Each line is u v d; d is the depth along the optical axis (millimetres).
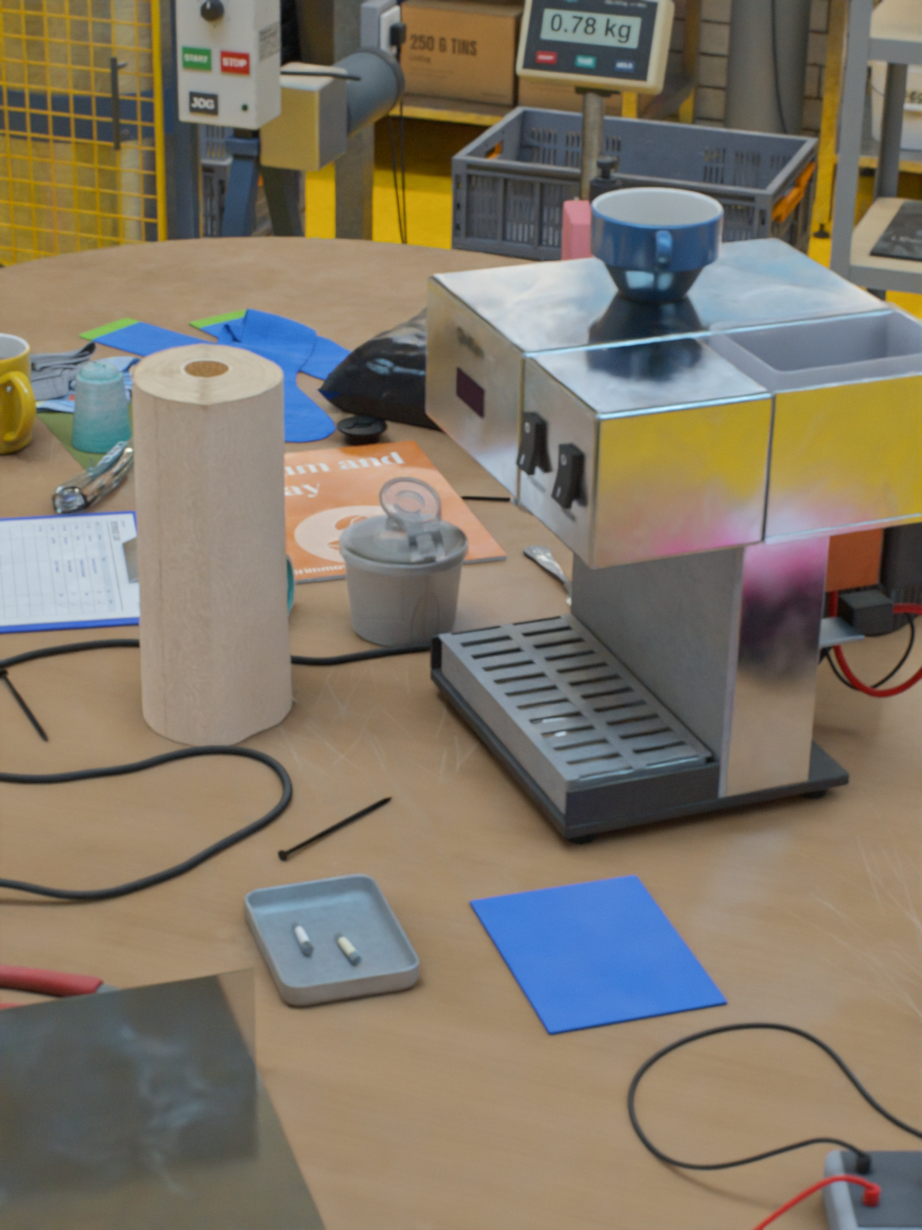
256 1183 1477
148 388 1844
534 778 1856
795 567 1783
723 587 1784
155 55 4118
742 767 1839
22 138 4450
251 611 1907
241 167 4481
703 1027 1627
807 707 1838
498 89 6656
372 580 2067
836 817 1866
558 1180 1487
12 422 2435
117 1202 1459
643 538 1701
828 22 6871
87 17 4351
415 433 2517
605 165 2727
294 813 1856
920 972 1687
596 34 4440
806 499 1737
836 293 1875
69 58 4178
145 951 1691
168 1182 1476
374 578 2065
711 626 1811
